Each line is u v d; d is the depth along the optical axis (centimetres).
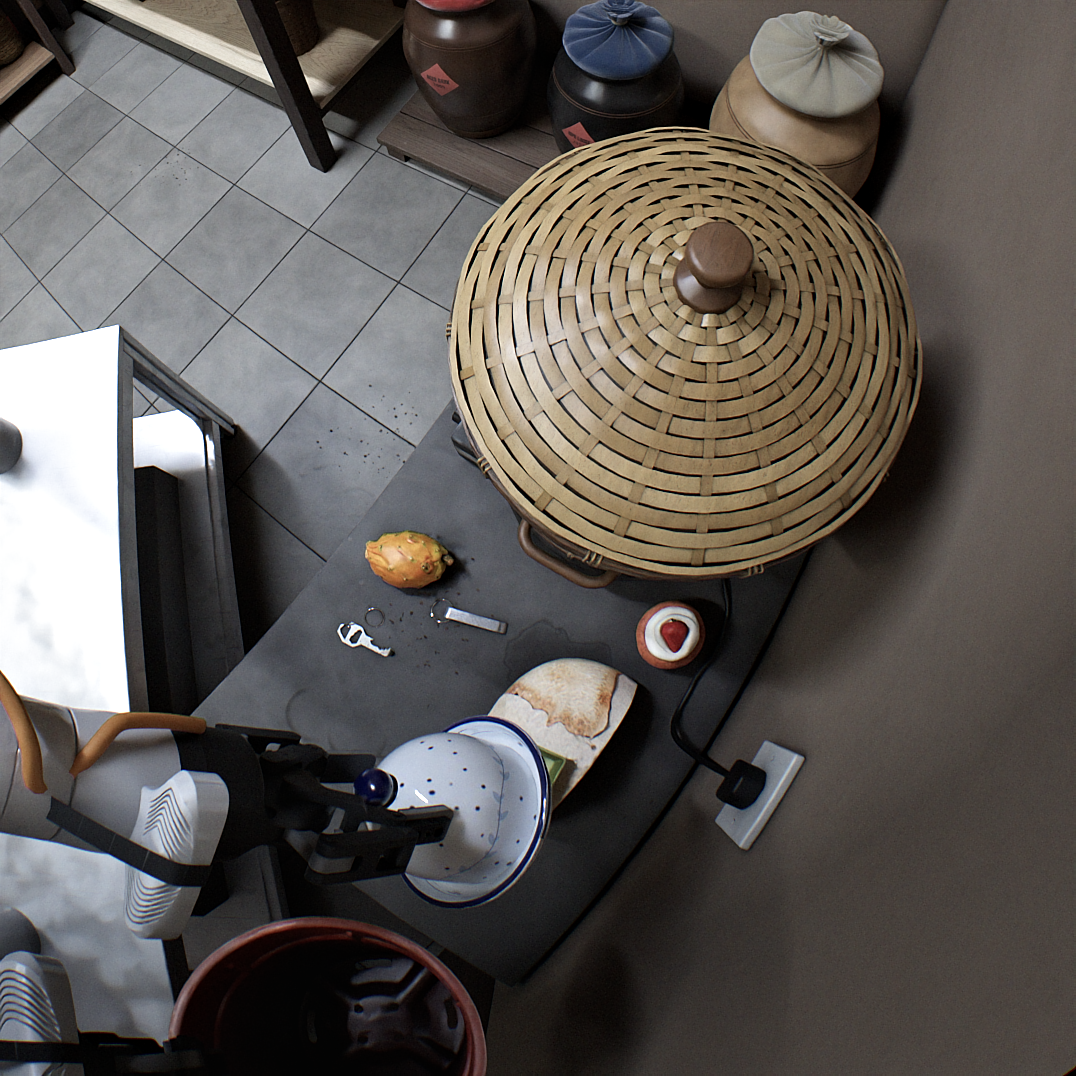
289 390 137.4
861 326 32.4
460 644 56.9
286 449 127.3
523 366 38.3
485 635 57.0
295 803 20.4
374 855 17.4
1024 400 27.9
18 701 17.5
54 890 36.4
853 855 13.8
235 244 170.4
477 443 37.5
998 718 12.9
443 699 52.6
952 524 29.1
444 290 146.9
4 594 68.0
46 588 68.4
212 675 83.6
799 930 11.6
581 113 126.6
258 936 16.3
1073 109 34.4
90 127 220.5
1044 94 41.1
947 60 81.9
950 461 34.5
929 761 15.0
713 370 32.6
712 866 23.7
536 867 35.9
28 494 79.3
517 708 45.7
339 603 63.1
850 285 34.6
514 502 34.7
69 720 19.0
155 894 12.8
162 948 31.4
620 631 53.5
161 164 198.8
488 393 38.5
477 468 71.9
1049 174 36.2
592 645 53.2
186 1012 11.6
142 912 12.1
